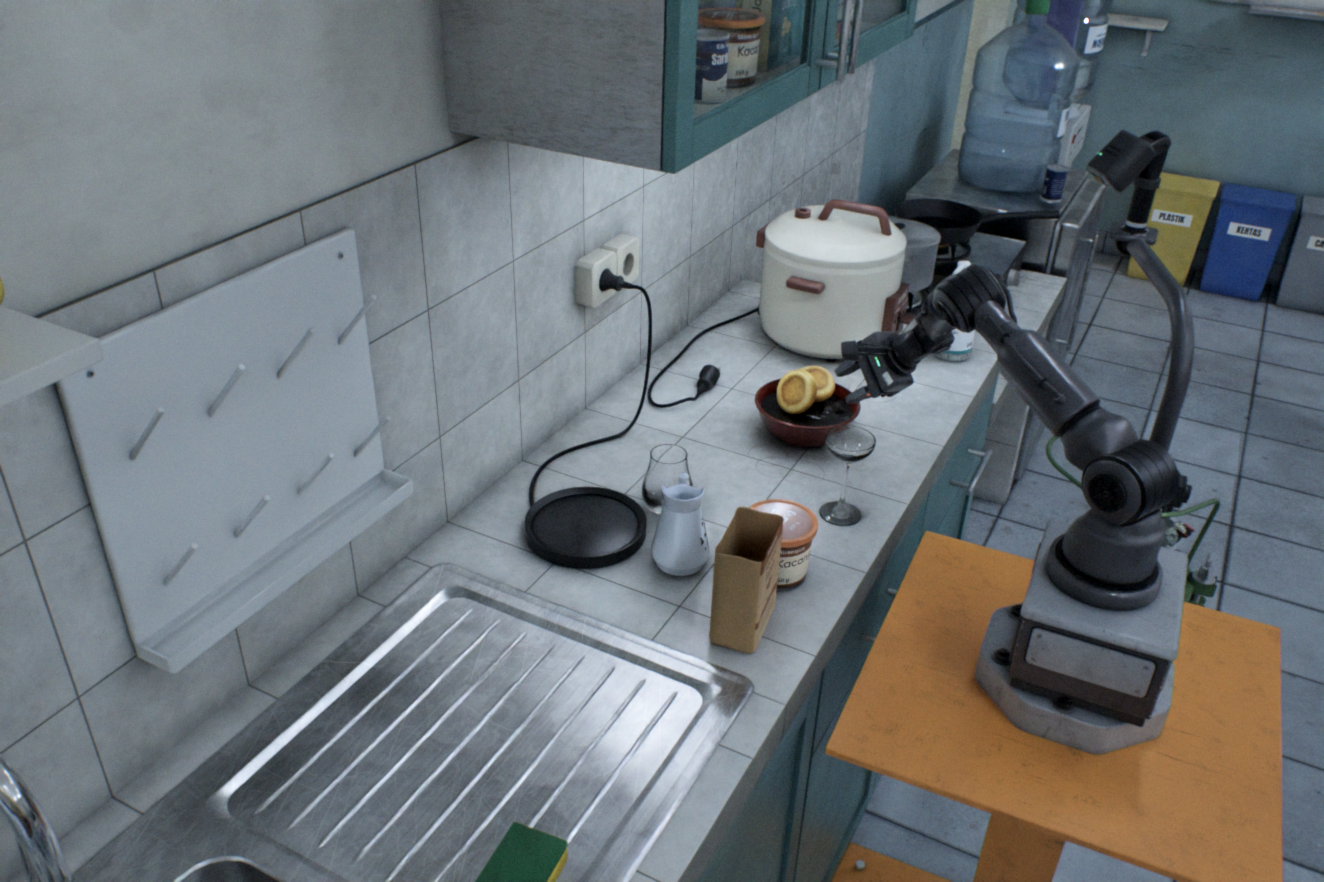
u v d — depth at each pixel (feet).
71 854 3.788
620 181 6.111
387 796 4.047
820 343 6.890
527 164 5.262
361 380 4.546
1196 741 4.446
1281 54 14.162
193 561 3.988
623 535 5.333
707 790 4.088
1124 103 15.293
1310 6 13.750
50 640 3.579
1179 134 15.141
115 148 3.332
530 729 4.342
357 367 4.502
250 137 3.774
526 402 5.852
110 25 3.211
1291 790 7.736
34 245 3.186
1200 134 15.019
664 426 6.320
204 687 4.270
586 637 4.777
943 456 6.267
